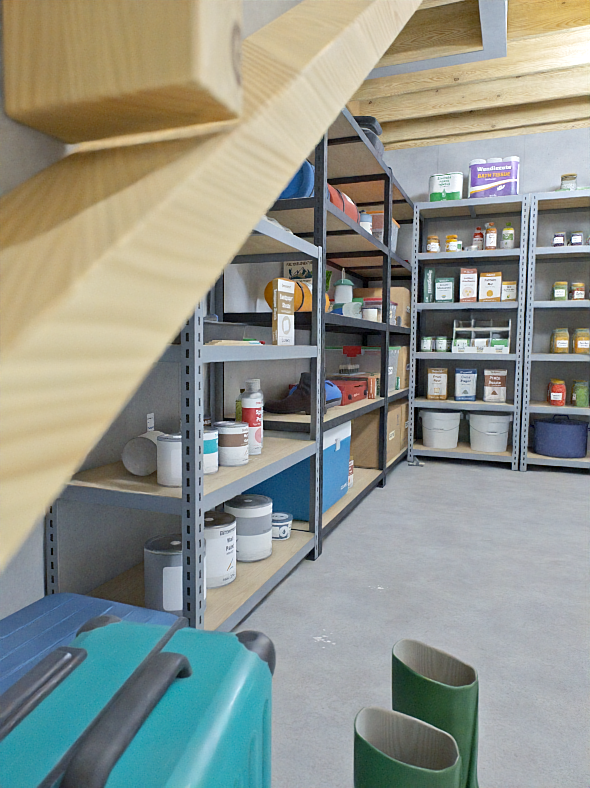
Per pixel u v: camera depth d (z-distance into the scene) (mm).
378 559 2215
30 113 224
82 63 211
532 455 3855
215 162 209
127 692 444
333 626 1683
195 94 205
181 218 190
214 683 505
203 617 1392
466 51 3017
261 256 2220
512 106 4012
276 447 2034
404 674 825
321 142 2116
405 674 824
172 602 1483
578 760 1145
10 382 127
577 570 2124
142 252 171
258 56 346
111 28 205
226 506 1940
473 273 3933
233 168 223
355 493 2818
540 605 1832
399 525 2638
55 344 140
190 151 217
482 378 4306
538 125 4048
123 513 1835
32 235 181
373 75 3293
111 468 1667
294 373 3228
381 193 3666
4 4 222
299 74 286
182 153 217
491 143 4168
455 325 4064
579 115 3866
